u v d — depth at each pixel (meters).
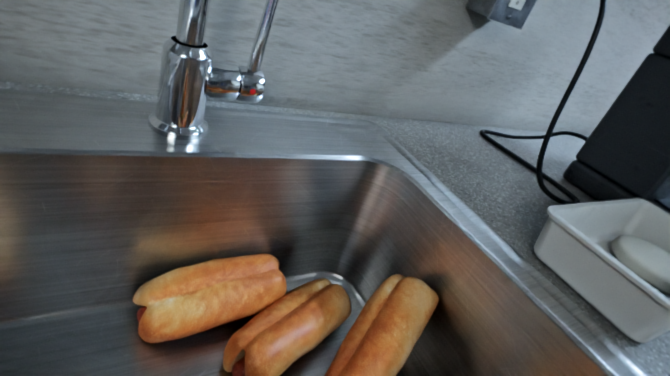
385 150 0.485
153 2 0.375
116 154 0.319
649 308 0.305
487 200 0.461
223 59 0.437
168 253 0.393
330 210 0.470
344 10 0.468
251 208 0.412
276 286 0.417
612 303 0.327
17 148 0.286
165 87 0.343
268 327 0.375
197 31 0.329
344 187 0.461
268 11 0.352
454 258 0.392
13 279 0.332
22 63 0.357
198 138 0.373
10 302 0.342
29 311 0.355
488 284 0.361
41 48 0.357
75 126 0.329
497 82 0.670
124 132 0.344
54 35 0.356
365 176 0.463
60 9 0.347
